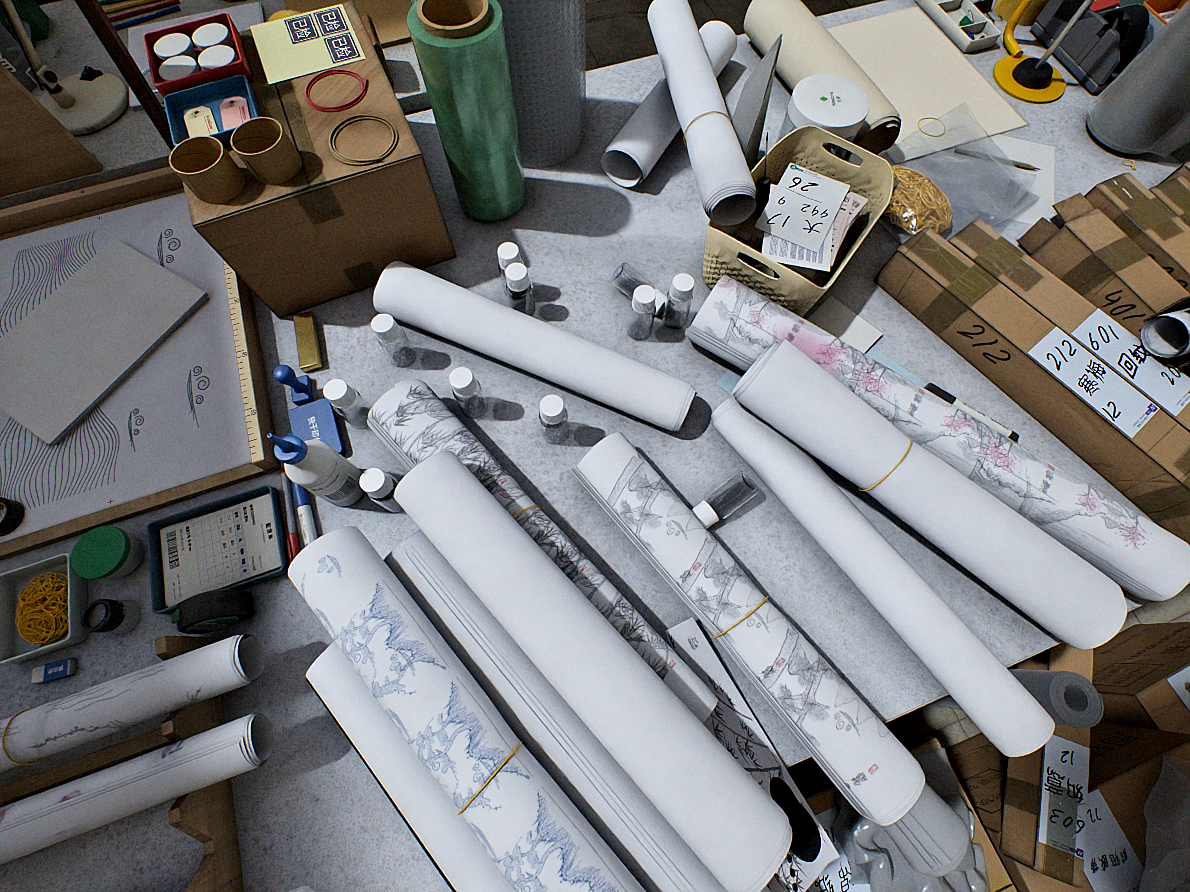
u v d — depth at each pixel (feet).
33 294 2.746
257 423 2.383
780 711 1.962
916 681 2.142
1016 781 2.937
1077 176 3.138
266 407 2.511
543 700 1.813
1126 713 3.606
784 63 3.223
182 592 2.219
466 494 1.919
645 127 2.931
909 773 1.838
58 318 2.643
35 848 1.678
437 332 2.571
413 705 1.645
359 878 1.897
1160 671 3.638
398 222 2.531
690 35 2.875
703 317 2.455
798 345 2.360
